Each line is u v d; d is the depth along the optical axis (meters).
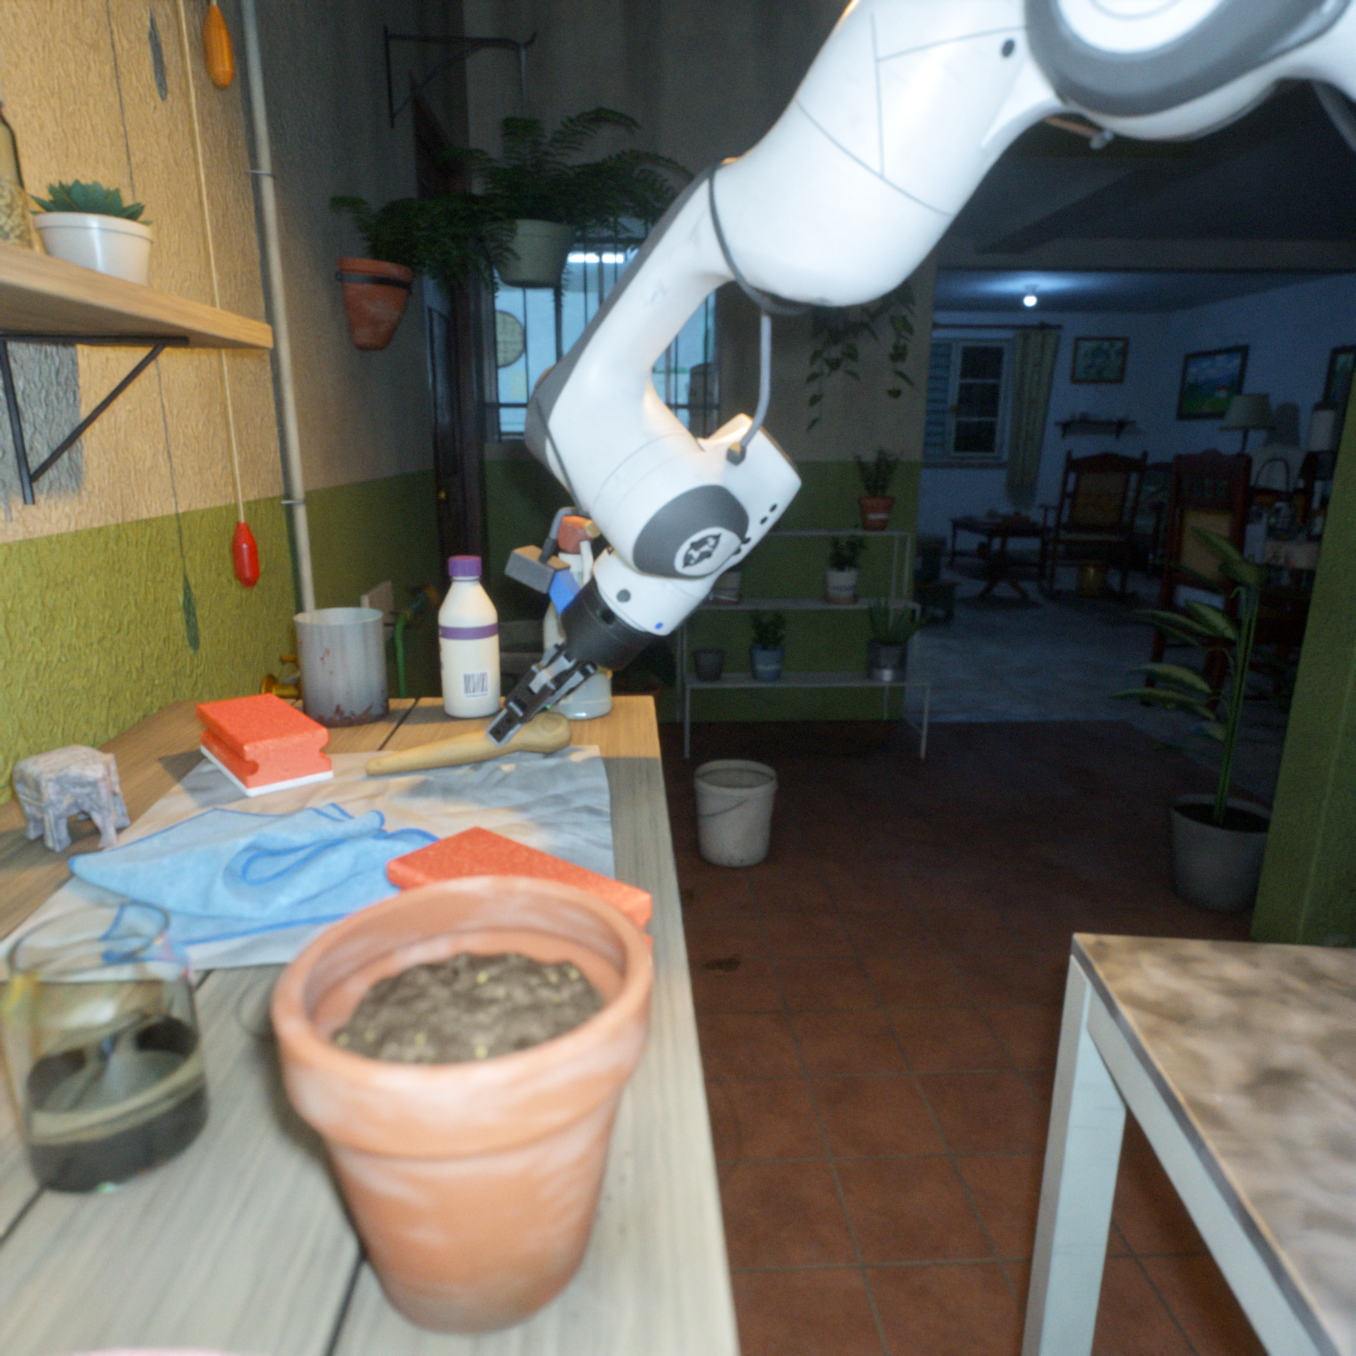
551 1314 0.315
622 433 0.640
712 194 0.542
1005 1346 1.211
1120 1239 1.373
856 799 3.019
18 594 0.792
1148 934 2.210
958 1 0.430
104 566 0.922
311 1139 0.393
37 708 0.816
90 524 0.899
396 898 0.355
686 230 0.565
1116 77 0.370
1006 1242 1.365
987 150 0.474
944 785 3.145
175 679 1.065
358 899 0.584
